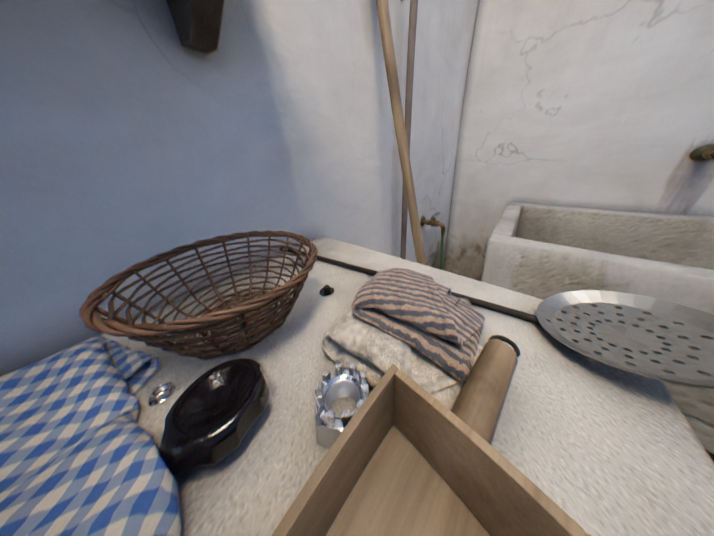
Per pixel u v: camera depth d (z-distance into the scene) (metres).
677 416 0.223
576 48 1.166
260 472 0.182
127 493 0.157
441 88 1.145
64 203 0.297
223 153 0.409
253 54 0.424
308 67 0.517
